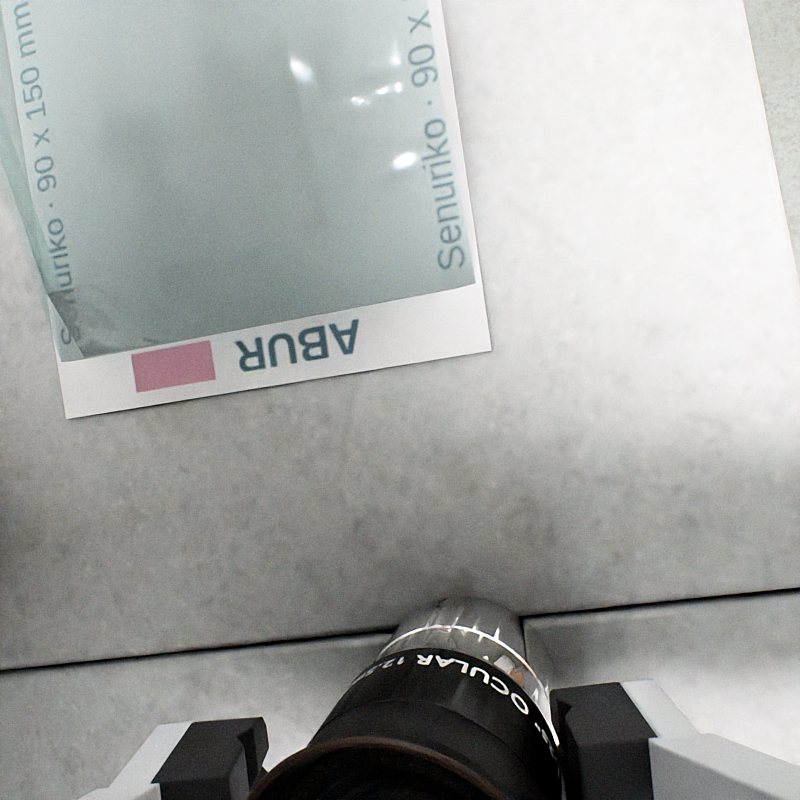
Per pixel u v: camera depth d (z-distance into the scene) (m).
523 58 0.105
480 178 0.108
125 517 0.130
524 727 0.078
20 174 0.132
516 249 0.107
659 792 0.072
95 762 0.135
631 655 0.106
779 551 0.100
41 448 0.134
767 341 0.098
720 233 0.099
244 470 0.123
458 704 0.075
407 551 0.115
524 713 0.081
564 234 0.105
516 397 0.109
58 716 0.137
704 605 0.103
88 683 0.135
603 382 0.105
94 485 0.132
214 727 0.086
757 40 0.888
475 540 0.112
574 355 0.106
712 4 0.098
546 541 0.109
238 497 0.123
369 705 0.076
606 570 0.106
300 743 0.123
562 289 0.106
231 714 0.126
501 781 0.066
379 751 0.070
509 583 0.111
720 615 0.102
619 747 0.073
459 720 0.072
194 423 0.125
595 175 0.103
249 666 0.125
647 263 0.102
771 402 0.099
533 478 0.109
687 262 0.101
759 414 0.099
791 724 0.100
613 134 0.102
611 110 0.102
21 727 0.140
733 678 0.102
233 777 0.076
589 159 0.104
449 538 0.113
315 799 0.072
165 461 0.127
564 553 0.108
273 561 0.122
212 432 0.124
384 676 0.083
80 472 0.132
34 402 0.134
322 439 0.118
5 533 0.138
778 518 0.099
